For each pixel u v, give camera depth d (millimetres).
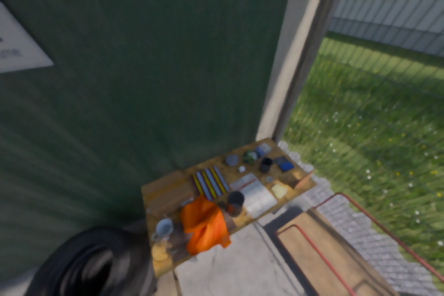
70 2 446
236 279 1293
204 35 660
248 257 1395
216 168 1117
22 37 444
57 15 447
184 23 600
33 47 466
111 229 982
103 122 730
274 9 715
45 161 725
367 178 1844
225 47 738
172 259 758
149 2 516
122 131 796
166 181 894
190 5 572
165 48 628
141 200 1358
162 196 832
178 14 569
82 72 559
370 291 1095
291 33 931
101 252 1142
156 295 1144
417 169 1869
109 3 474
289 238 1324
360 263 1203
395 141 2278
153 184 882
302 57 1114
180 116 908
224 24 665
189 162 1281
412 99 3000
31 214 907
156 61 651
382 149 2233
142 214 1526
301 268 1186
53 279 917
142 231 1550
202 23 626
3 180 701
